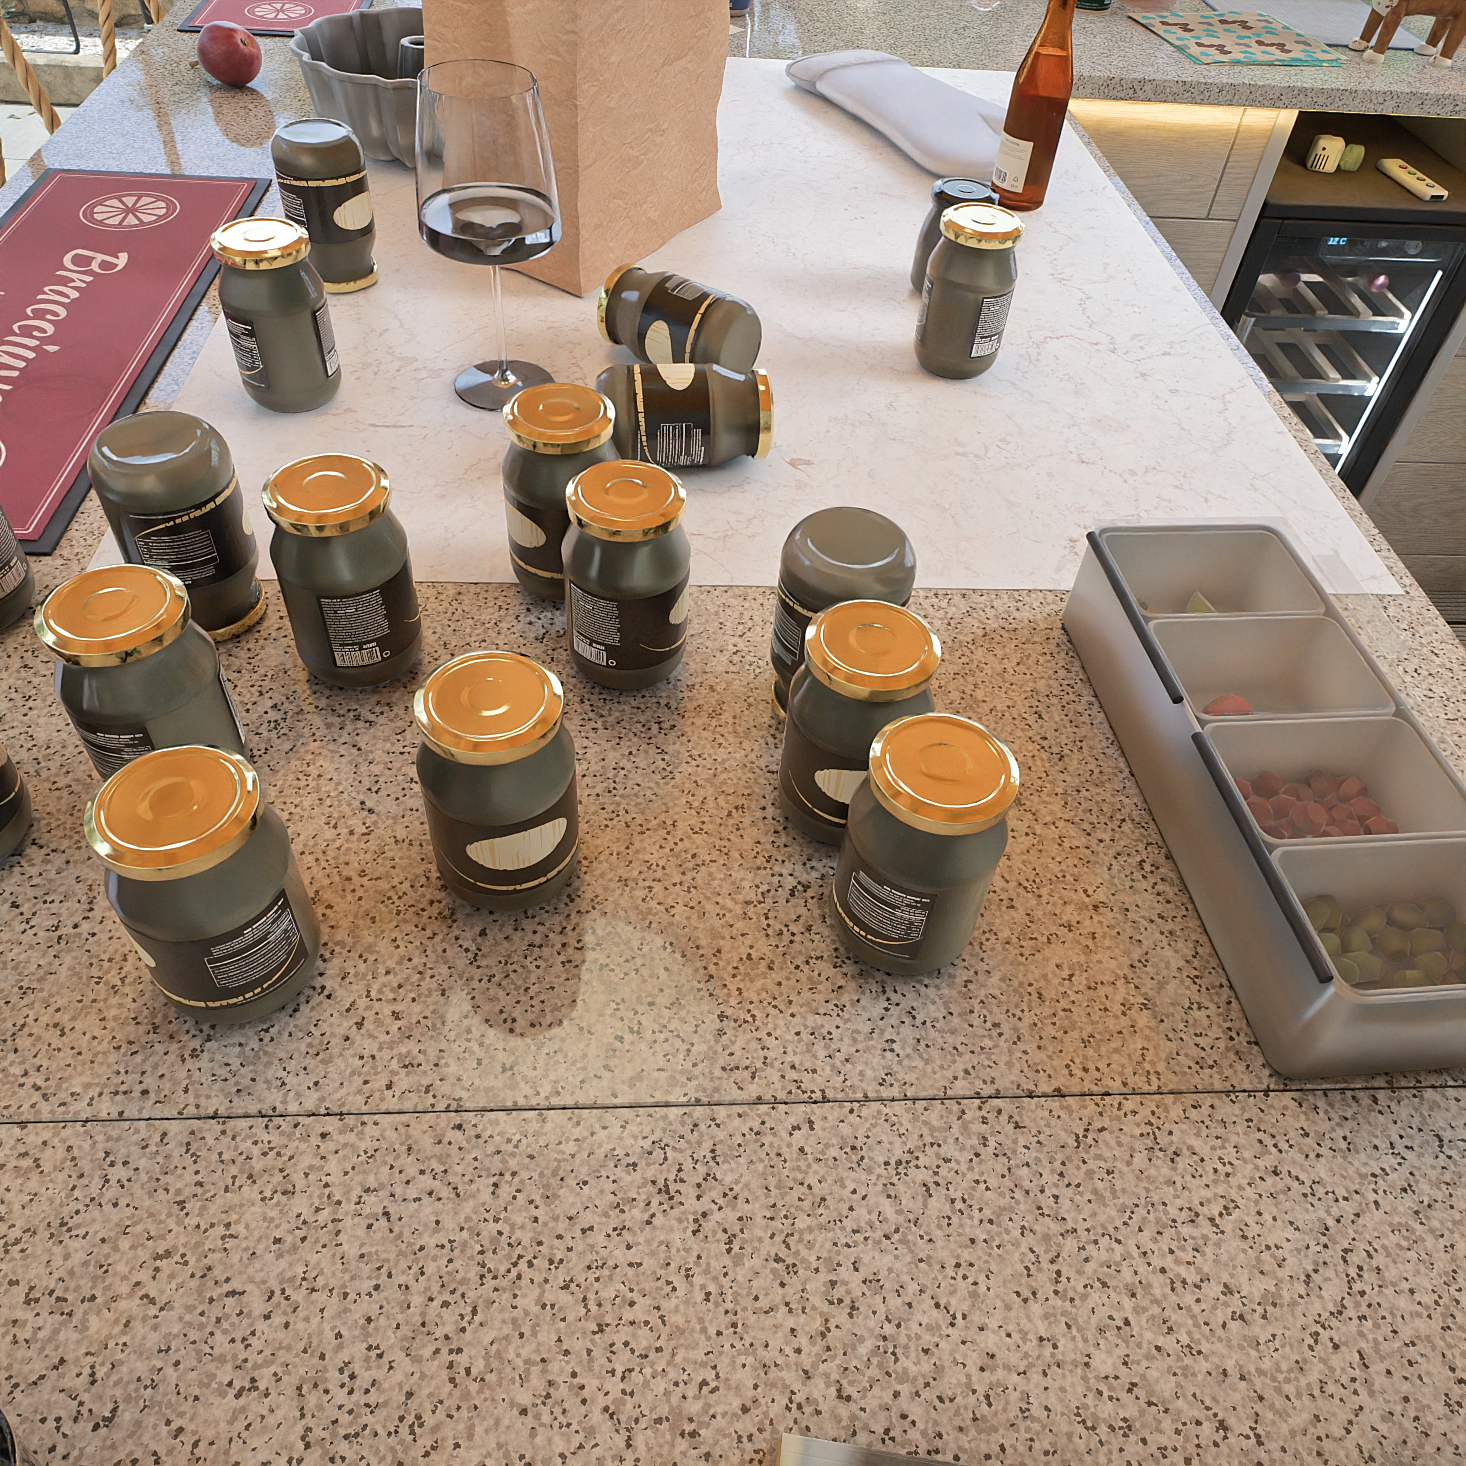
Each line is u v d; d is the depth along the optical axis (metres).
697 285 0.912
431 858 0.601
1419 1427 0.444
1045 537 0.831
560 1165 0.493
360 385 0.914
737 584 0.772
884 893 0.519
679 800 0.639
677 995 0.554
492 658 0.528
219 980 0.492
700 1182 0.492
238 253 0.788
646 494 0.624
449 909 0.580
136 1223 0.466
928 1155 0.507
